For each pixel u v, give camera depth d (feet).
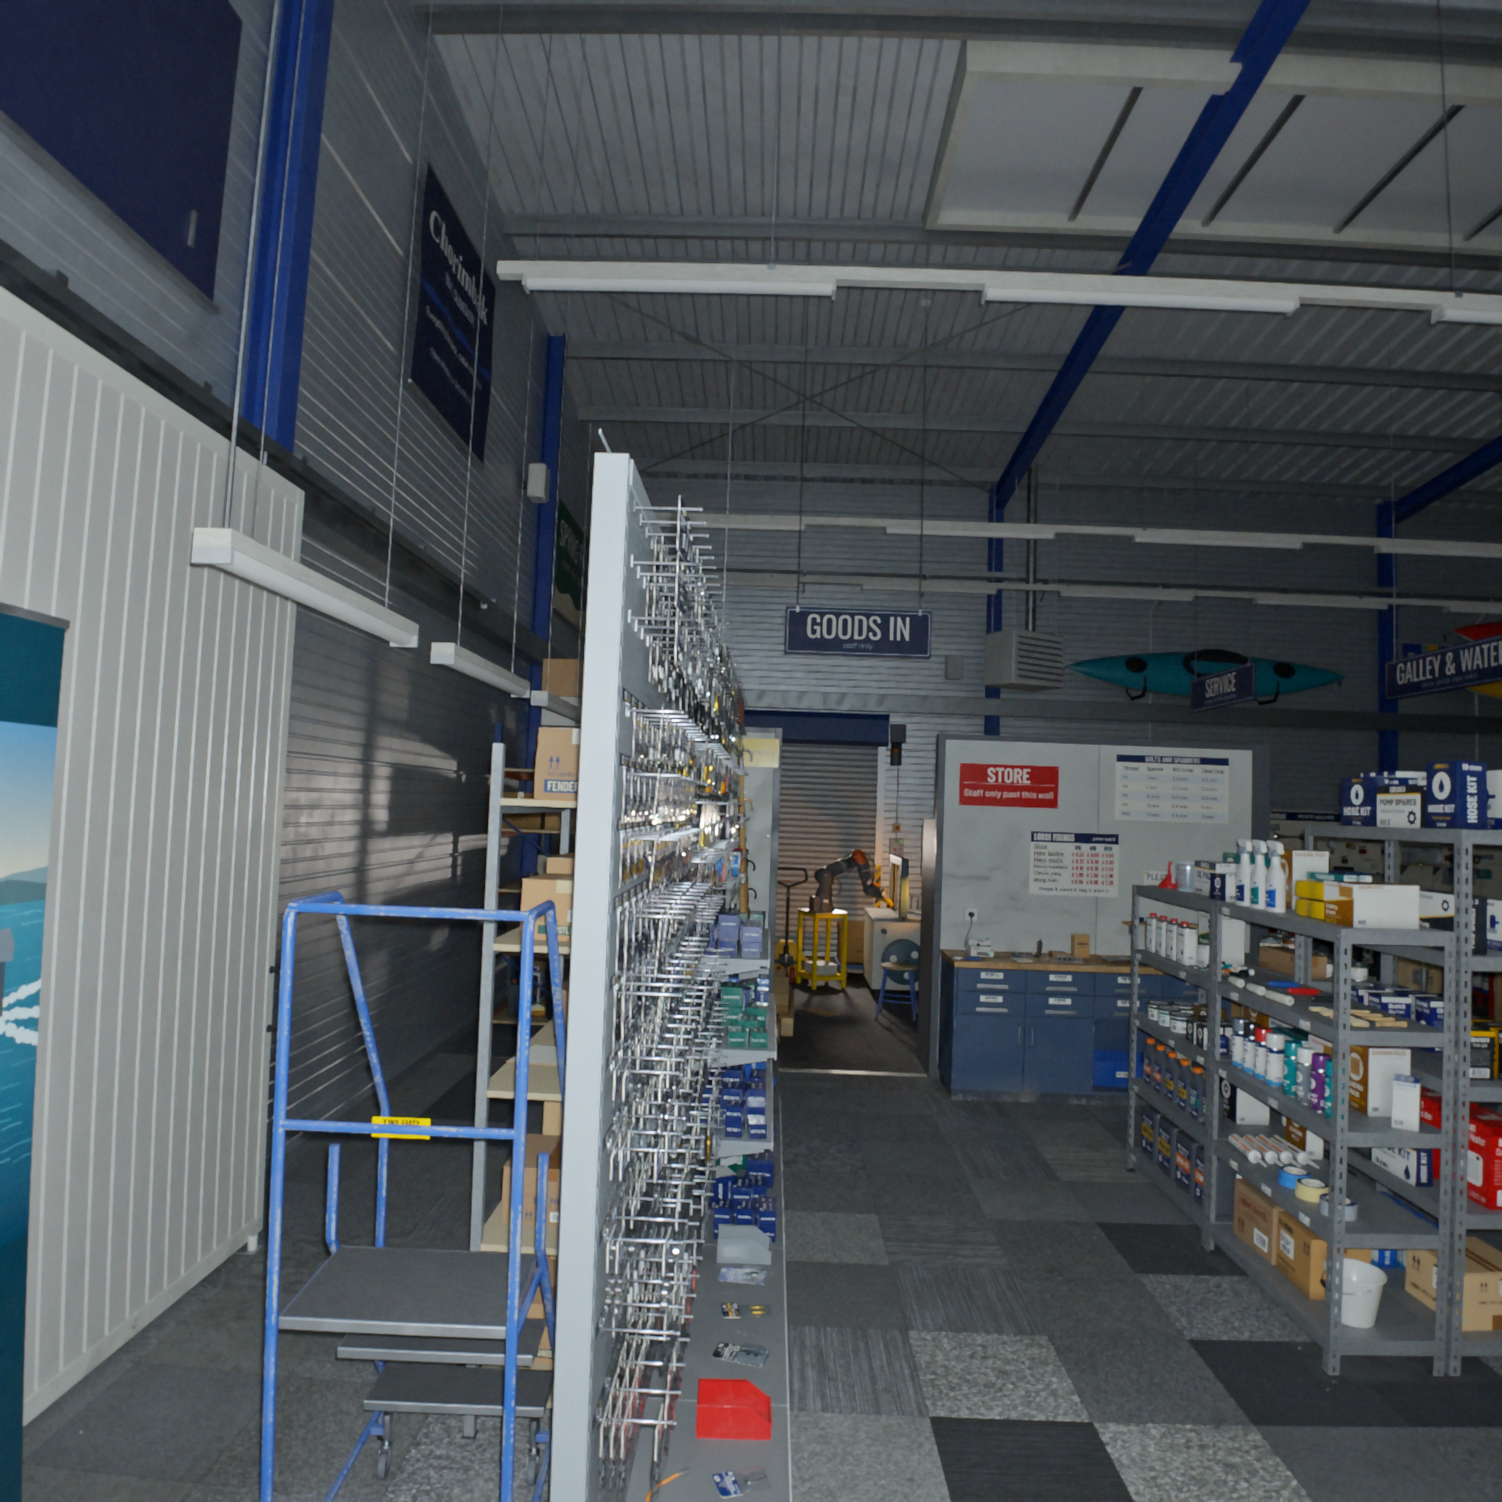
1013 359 30.437
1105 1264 12.944
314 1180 14.762
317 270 15.158
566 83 20.598
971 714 39.428
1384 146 20.657
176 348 11.693
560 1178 8.640
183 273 11.576
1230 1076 12.975
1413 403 31.978
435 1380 8.452
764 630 40.376
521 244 26.092
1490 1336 10.380
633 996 6.460
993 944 22.116
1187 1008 16.172
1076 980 20.255
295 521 13.139
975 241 24.594
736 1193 12.825
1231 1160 12.814
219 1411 9.046
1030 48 18.801
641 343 30.582
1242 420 33.821
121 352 9.663
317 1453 8.545
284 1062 6.490
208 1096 11.483
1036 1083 20.154
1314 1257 11.272
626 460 5.986
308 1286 6.848
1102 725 39.781
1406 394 31.686
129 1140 10.004
